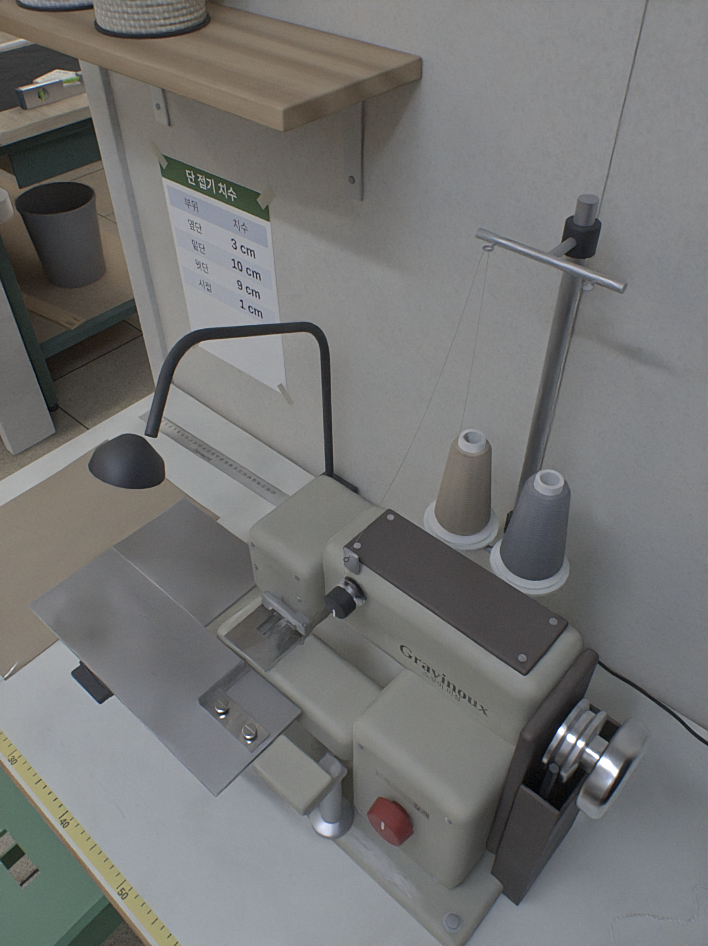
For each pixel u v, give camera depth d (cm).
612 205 61.8
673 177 57.4
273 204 90.1
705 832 77.9
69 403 247.9
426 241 77.1
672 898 73.5
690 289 61.1
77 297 252.4
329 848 76.9
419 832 67.2
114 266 266.8
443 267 77.4
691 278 60.6
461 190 71.0
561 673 59.7
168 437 121.3
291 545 71.0
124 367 261.7
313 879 74.9
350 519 73.3
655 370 67.2
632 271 63.7
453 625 61.4
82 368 261.4
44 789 81.3
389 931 71.6
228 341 113.3
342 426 105.0
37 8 76.7
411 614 63.7
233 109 60.8
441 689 66.4
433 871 70.1
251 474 115.1
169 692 72.8
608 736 64.8
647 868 75.4
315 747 84.5
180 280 113.5
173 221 106.2
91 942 102.9
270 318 102.8
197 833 78.0
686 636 81.9
